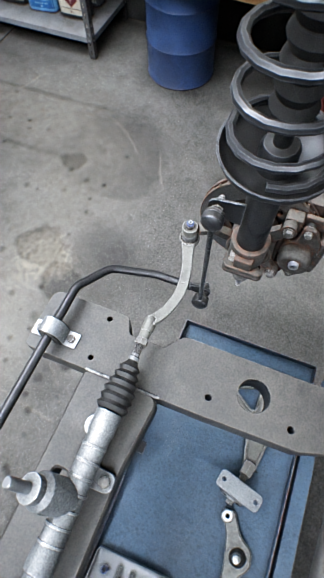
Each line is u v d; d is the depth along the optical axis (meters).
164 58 2.059
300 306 1.598
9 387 1.446
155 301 1.607
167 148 1.998
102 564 0.903
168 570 0.900
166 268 1.677
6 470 1.319
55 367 1.480
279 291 1.629
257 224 0.569
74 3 2.228
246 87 2.214
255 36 2.325
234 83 0.378
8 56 2.335
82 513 0.626
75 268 1.676
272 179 0.470
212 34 2.009
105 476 0.634
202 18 1.884
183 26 1.892
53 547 0.552
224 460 1.005
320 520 1.256
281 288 1.635
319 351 1.512
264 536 0.931
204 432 1.036
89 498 0.635
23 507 0.629
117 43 2.396
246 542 0.925
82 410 0.698
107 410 0.635
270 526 0.940
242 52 0.320
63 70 2.277
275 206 0.528
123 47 2.378
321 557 0.621
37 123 2.077
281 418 0.693
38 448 1.351
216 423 0.705
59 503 0.549
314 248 0.764
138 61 2.317
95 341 0.756
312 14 0.290
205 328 1.159
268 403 0.718
